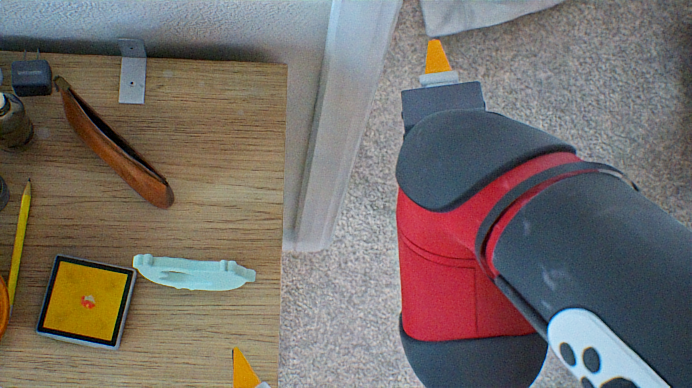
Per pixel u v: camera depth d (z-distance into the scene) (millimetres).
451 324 716
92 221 1151
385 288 1972
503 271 601
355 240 1992
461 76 2092
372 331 1950
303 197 1686
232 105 1196
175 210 1160
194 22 1168
